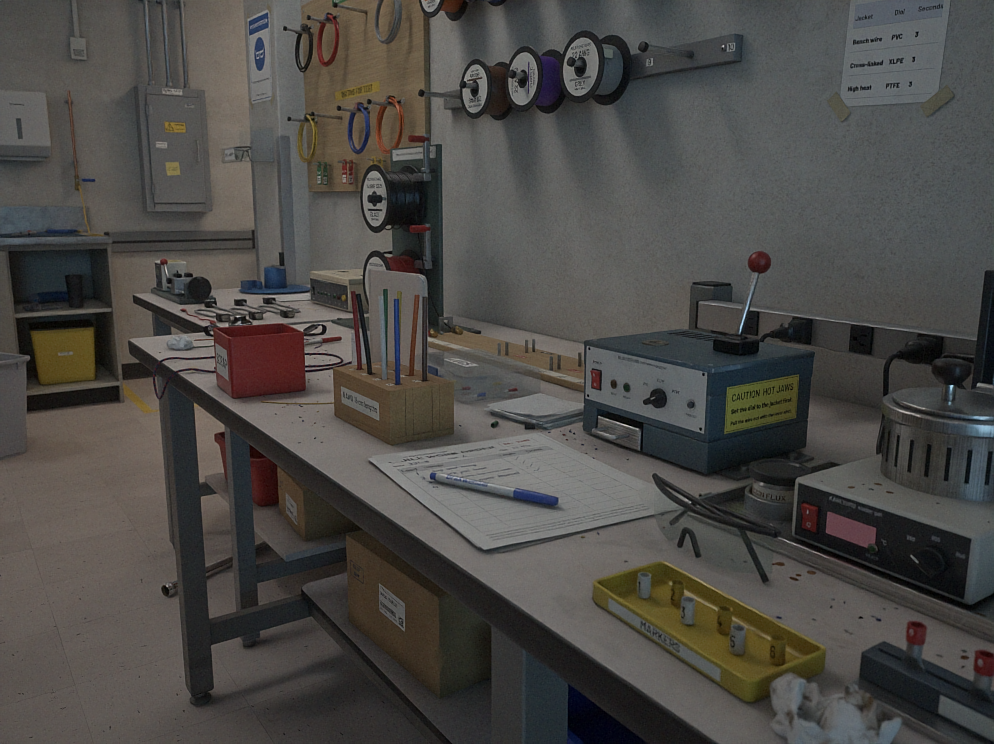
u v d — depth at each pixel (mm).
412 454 930
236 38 5144
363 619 1736
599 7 1541
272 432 1026
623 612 564
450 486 829
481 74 1705
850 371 1195
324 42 2516
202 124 5009
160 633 2128
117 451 3657
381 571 1644
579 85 1448
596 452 950
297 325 1895
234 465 1962
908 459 660
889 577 629
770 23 1243
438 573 680
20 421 3578
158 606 2269
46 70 4602
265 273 2569
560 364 1354
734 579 633
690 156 1399
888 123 1109
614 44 1455
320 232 2745
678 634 521
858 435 1025
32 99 4475
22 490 3164
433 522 742
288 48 2681
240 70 5189
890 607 590
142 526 2823
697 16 1355
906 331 1013
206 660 1815
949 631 558
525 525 728
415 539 710
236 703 1835
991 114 1003
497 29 1812
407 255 1896
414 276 1332
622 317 1581
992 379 799
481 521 737
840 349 1090
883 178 1123
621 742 1391
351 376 1045
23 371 3561
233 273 5369
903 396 685
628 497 801
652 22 1437
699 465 869
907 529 610
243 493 1986
